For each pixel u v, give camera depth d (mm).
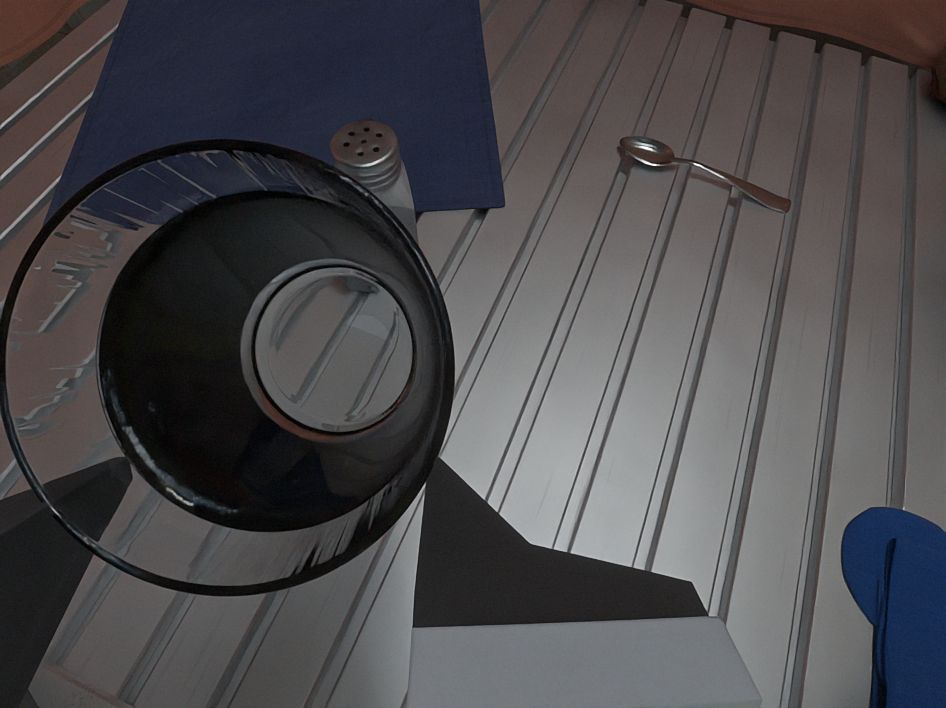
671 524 335
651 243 434
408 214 373
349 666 295
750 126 518
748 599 316
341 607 308
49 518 100
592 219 443
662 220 461
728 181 456
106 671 290
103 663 291
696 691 62
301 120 484
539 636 68
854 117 511
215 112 487
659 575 81
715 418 367
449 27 552
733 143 489
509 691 61
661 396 374
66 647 304
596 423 376
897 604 308
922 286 423
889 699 282
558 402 370
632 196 456
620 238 435
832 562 327
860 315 409
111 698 278
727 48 553
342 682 292
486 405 367
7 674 90
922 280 425
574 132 489
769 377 384
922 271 430
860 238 443
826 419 382
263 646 298
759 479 349
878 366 389
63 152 462
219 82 505
